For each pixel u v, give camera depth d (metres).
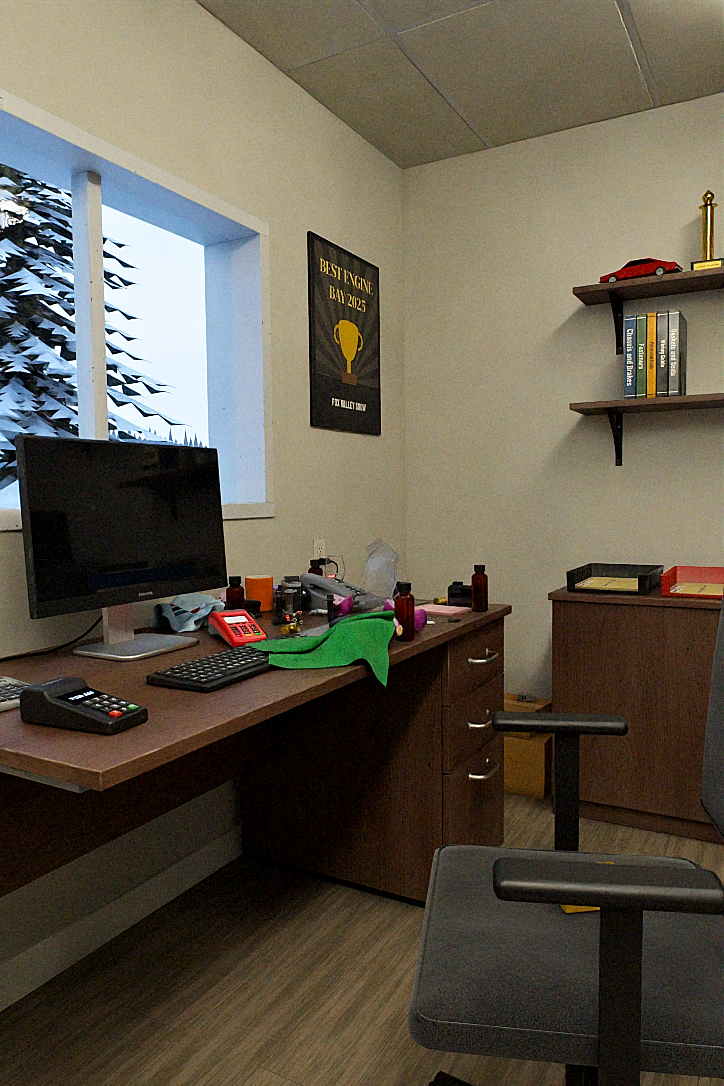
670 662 2.273
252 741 2.016
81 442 1.466
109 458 1.525
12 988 1.576
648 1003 0.874
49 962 1.657
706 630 2.218
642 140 2.639
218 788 2.165
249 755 2.006
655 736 2.307
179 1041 1.466
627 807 2.360
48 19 1.620
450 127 2.737
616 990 0.770
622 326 2.708
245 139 2.212
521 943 0.995
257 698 1.203
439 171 3.016
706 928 1.030
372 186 2.880
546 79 2.421
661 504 2.683
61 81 1.653
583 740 2.416
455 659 1.879
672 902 0.734
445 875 1.191
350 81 2.422
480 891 1.137
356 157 2.772
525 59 2.307
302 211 2.476
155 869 1.952
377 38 2.198
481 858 1.237
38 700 1.065
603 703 2.378
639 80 2.430
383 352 2.983
